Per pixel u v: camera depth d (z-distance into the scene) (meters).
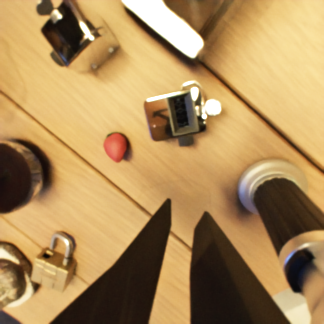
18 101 0.235
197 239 0.078
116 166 0.238
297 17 0.168
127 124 0.220
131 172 0.237
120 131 0.224
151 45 0.192
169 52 0.191
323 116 0.185
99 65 0.203
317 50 0.172
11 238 0.307
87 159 0.242
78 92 0.219
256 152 0.204
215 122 0.203
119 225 0.264
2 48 0.220
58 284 0.287
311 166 0.200
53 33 0.158
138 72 0.201
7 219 0.297
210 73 0.192
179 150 0.218
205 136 0.209
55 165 0.253
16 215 0.291
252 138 0.201
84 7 0.160
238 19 0.174
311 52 0.173
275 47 0.175
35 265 0.283
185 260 0.261
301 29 0.170
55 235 0.278
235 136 0.203
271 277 0.246
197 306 0.065
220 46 0.182
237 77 0.187
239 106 0.194
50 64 0.215
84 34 0.154
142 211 0.252
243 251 0.242
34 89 0.227
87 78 0.213
